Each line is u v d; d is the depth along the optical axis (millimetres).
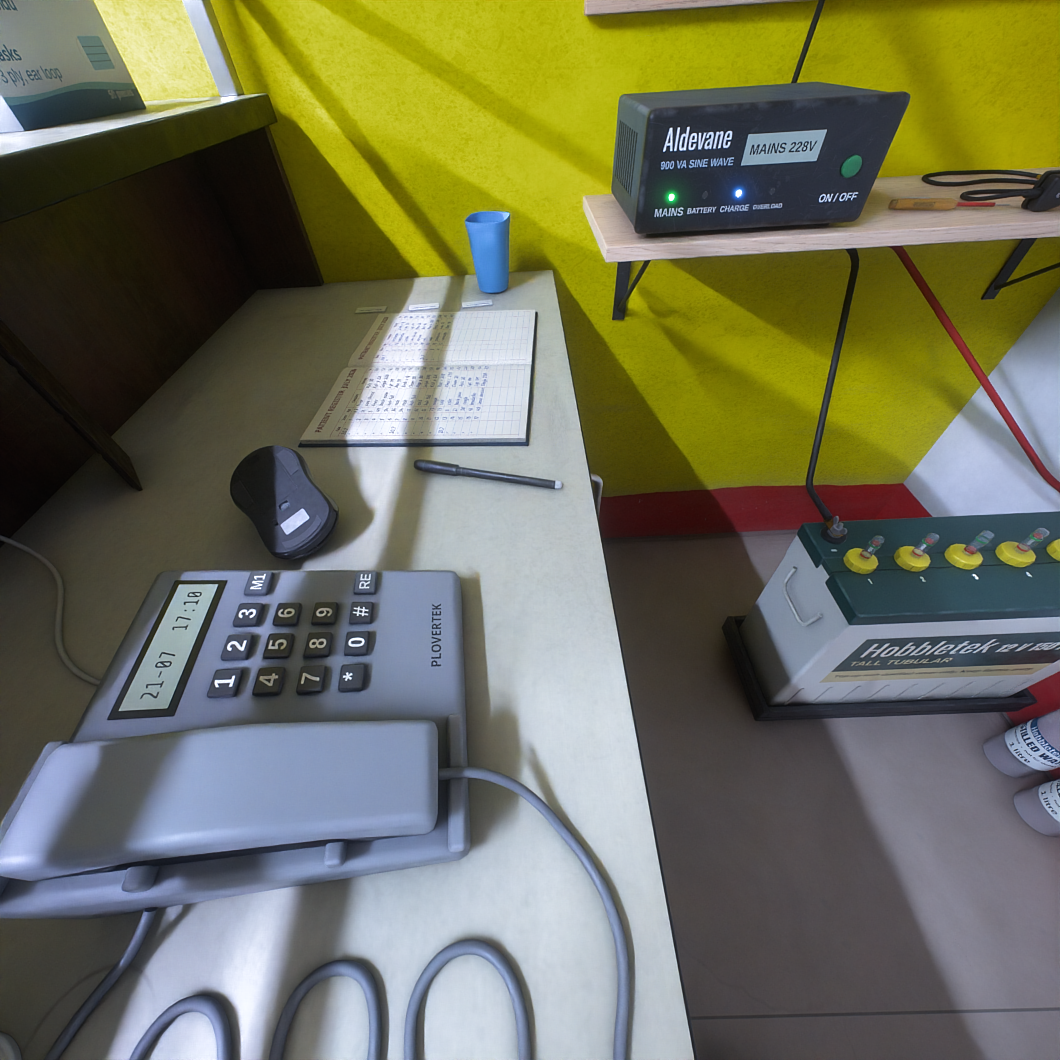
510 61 610
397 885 221
